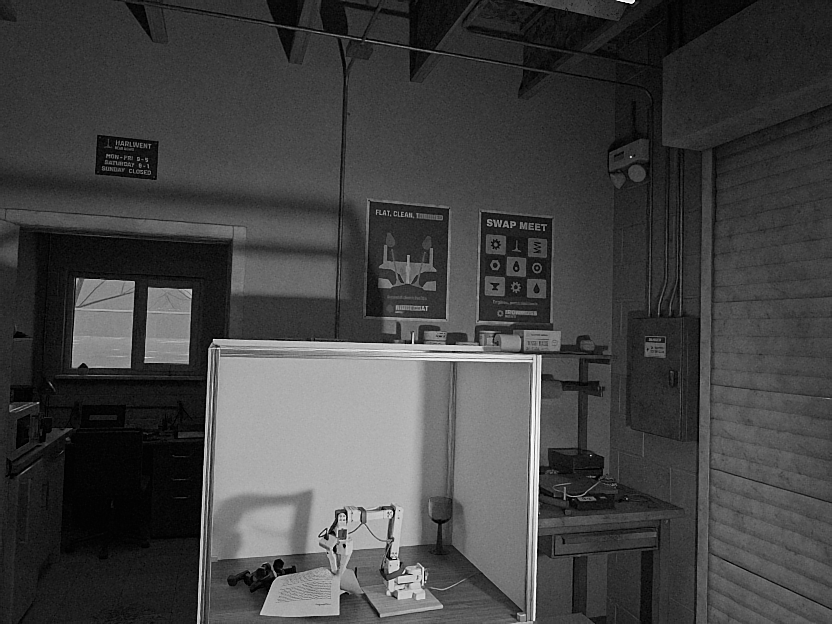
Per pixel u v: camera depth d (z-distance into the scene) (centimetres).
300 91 297.2
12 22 261.7
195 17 283.9
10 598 306.7
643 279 319.9
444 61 319.7
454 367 225.1
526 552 165.6
